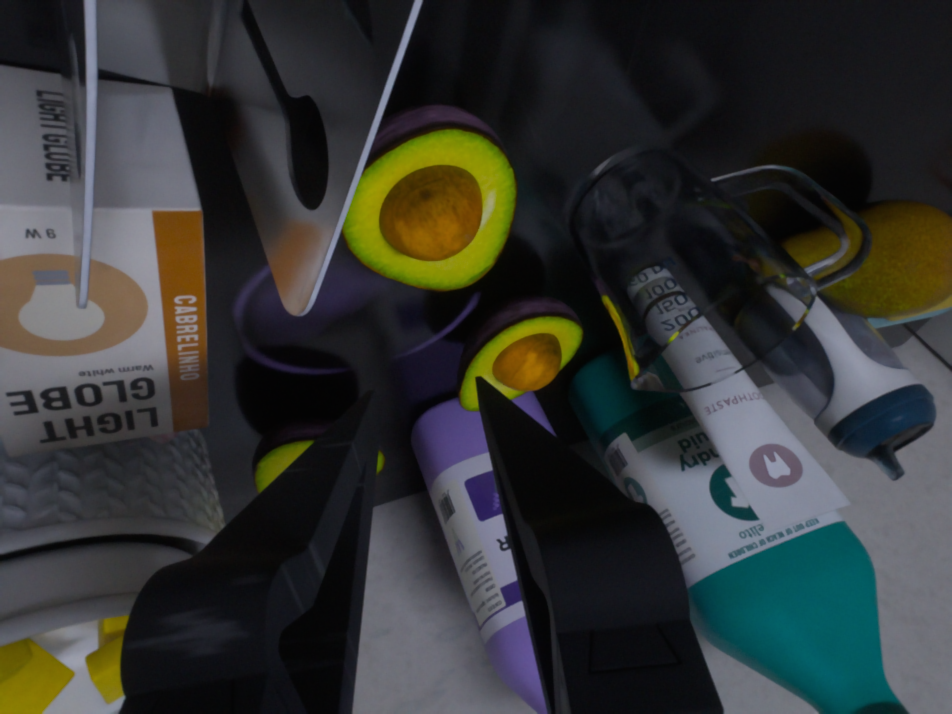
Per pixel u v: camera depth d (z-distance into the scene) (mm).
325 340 348
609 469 454
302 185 269
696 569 388
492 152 247
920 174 444
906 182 445
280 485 129
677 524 401
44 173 180
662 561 95
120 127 200
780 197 404
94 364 218
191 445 326
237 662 94
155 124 206
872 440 433
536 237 347
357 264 314
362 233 254
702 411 360
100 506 264
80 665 332
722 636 380
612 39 271
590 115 297
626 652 92
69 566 255
